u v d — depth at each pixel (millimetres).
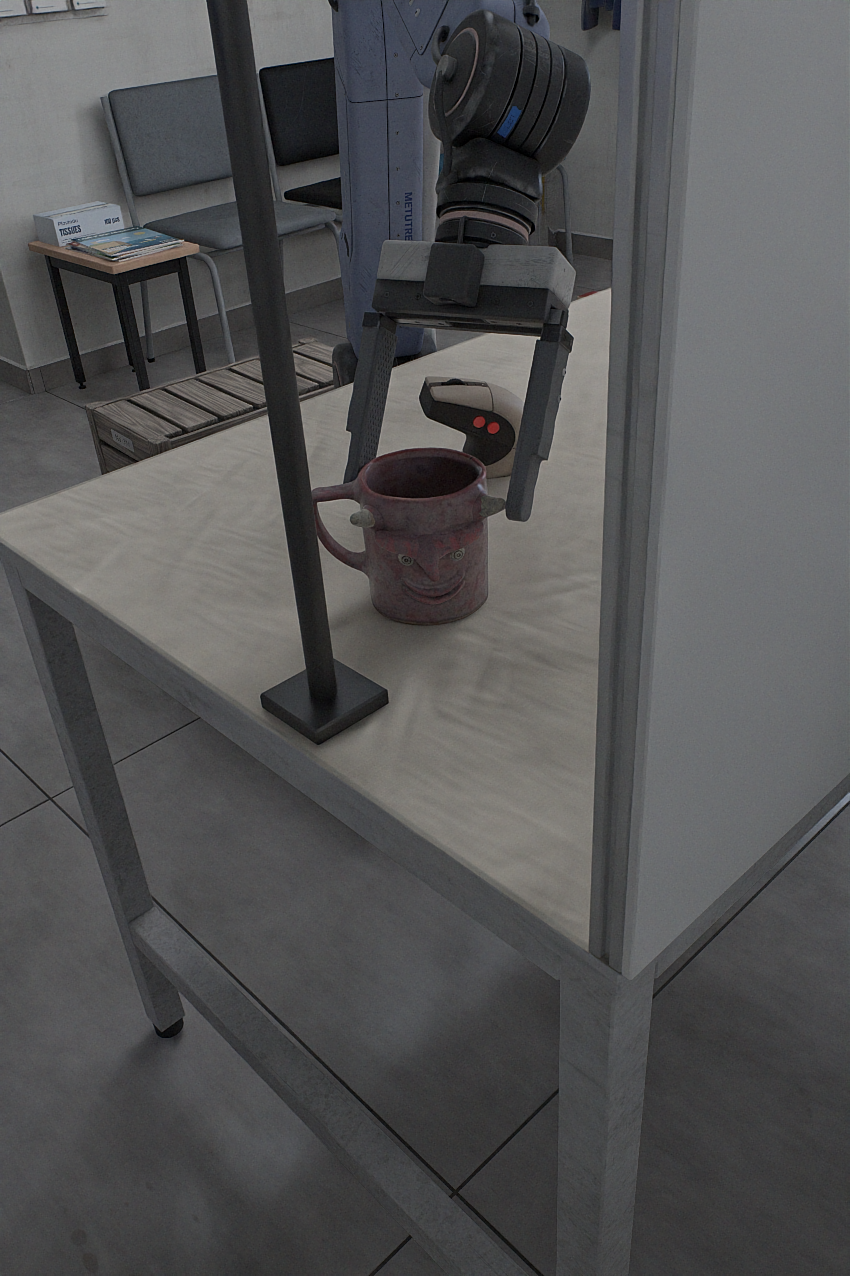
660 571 376
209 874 1566
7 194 3118
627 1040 565
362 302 1332
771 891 1470
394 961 1410
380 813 611
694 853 492
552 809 597
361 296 1326
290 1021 1342
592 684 693
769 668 473
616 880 471
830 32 327
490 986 1367
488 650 734
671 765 441
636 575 384
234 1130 1222
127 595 830
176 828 1653
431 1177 1161
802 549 451
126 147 3207
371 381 758
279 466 592
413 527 721
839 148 355
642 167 318
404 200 1246
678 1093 1226
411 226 1274
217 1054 1308
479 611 777
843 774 599
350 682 692
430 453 779
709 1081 1236
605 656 414
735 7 292
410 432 1070
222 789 1724
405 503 712
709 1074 1243
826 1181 1130
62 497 992
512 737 653
